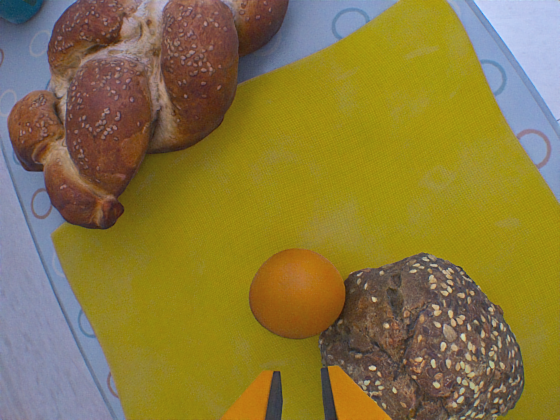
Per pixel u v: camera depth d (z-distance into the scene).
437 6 0.256
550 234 0.236
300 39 0.277
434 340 0.208
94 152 0.237
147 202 0.297
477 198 0.247
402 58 0.261
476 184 0.248
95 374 0.303
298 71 0.276
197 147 0.289
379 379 0.216
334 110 0.269
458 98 0.252
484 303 0.220
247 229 0.279
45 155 0.262
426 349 0.207
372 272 0.246
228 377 0.278
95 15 0.232
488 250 0.245
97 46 0.248
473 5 0.254
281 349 0.271
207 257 0.285
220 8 0.229
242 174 0.281
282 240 0.273
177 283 0.289
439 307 0.213
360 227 0.263
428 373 0.204
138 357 0.294
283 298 0.217
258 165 0.279
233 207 0.282
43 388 0.301
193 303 0.286
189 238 0.289
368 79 0.265
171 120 0.255
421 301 0.216
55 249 0.315
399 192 0.258
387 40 0.263
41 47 0.330
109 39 0.239
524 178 0.241
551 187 0.237
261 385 0.104
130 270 0.298
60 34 0.240
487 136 0.247
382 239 0.259
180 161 0.292
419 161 0.256
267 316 0.223
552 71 1.010
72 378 0.334
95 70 0.232
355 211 0.264
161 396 0.289
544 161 0.239
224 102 0.249
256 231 0.278
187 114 0.248
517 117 0.244
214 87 0.238
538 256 0.237
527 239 0.239
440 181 0.253
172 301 0.290
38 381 0.300
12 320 0.308
